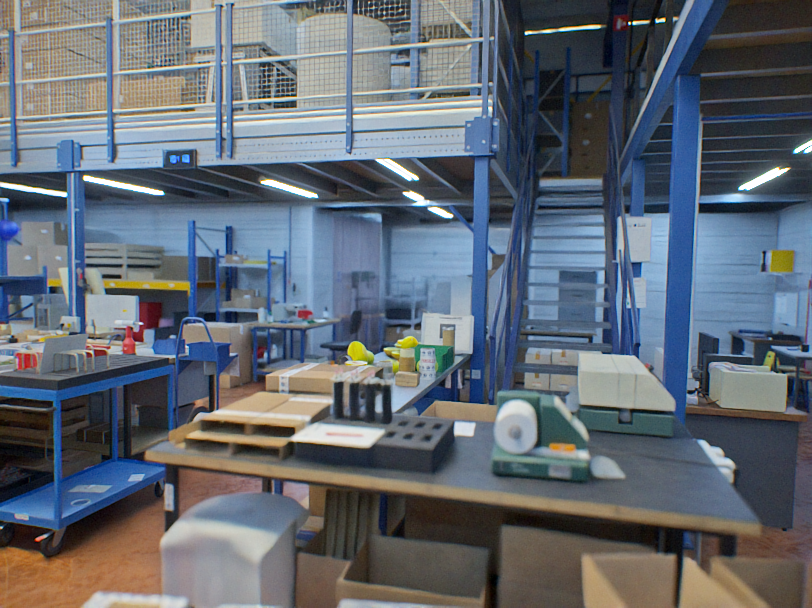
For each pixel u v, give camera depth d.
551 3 9.878
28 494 3.501
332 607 2.289
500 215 11.877
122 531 3.489
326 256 9.863
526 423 2.041
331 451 2.157
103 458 4.462
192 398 5.193
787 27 2.887
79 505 3.359
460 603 1.868
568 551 1.948
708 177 7.324
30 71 6.354
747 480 3.697
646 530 2.147
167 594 2.342
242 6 5.563
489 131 4.956
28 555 3.180
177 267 9.006
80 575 2.983
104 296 5.475
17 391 3.152
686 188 3.355
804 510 3.988
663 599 1.693
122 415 5.440
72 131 6.178
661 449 2.402
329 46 5.393
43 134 6.284
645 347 9.589
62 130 6.210
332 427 2.303
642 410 2.661
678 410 3.426
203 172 7.974
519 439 2.049
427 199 8.799
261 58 5.547
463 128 5.066
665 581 1.693
